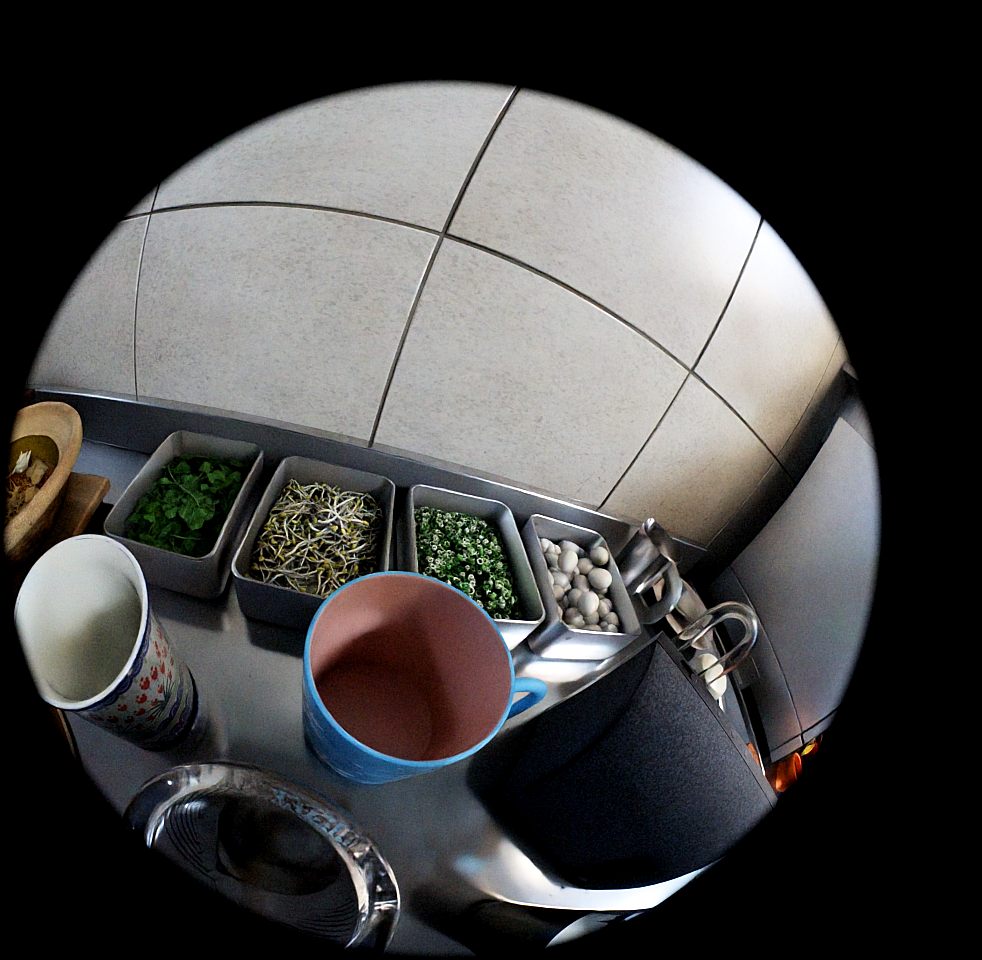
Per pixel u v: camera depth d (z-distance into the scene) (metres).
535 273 0.246
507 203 0.198
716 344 0.274
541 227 0.213
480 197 0.194
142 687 0.102
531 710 0.264
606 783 0.146
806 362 0.259
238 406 0.310
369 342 0.284
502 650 0.162
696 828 0.104
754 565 0.449
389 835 0.157
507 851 0.164
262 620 0.242
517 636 0.279
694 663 0.304
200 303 0.227
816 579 0.309
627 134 0.123
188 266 0.196
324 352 0.286
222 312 0.239
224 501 0.268
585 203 0.191
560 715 0.227
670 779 0.128
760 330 0.248
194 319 0.236
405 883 0.130
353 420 0.338
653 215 0.186
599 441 0.369
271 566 0.248
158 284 0.198
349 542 0.284
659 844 0.112
